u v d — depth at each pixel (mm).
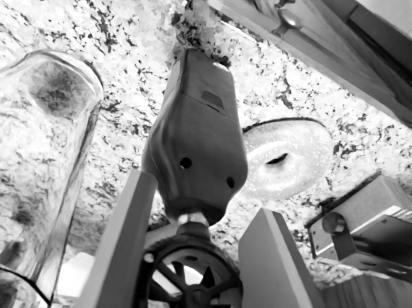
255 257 87
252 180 243
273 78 203
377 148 247
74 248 395
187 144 112
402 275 279
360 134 237
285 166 246
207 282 92
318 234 306
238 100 216
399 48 562
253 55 191
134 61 196
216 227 346
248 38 183
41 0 170
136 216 67
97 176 284
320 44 410
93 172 280
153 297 80
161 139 112
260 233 88
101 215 334
